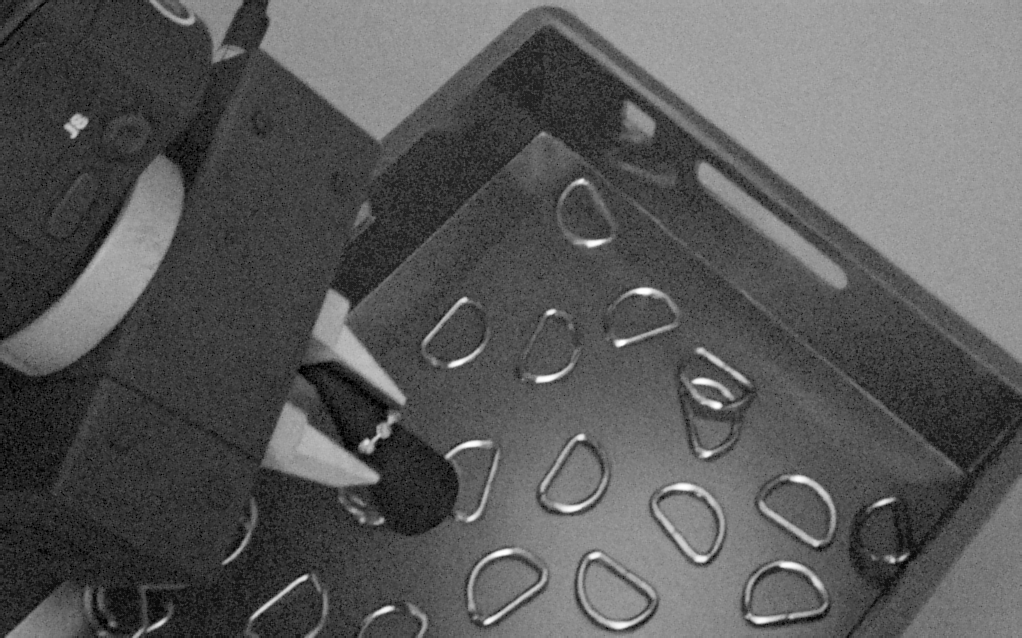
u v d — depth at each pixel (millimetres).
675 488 623
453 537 613
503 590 603
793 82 731
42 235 385
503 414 640
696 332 662
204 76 404
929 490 630
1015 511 630
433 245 677
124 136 391
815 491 626
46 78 379
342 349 472
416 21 740
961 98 730
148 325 408
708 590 606
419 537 612
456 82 633
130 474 395
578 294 668
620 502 623
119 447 393
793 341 661
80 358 411
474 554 610
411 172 632
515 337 657
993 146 717
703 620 600
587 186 692
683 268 676
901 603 533
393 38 734
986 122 724
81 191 388
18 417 413
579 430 637
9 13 372
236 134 441
